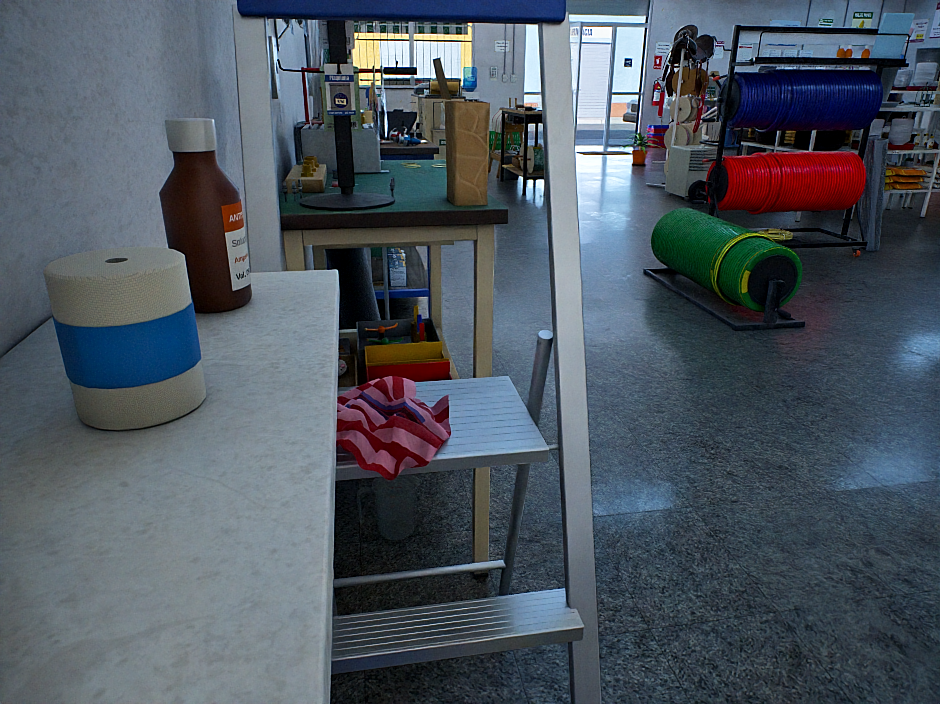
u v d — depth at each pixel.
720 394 2.609
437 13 0.864
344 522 1.836
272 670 0.150
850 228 5.657
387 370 1.755
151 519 0.201
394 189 1.505
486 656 1.409
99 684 0.146
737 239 3.382
